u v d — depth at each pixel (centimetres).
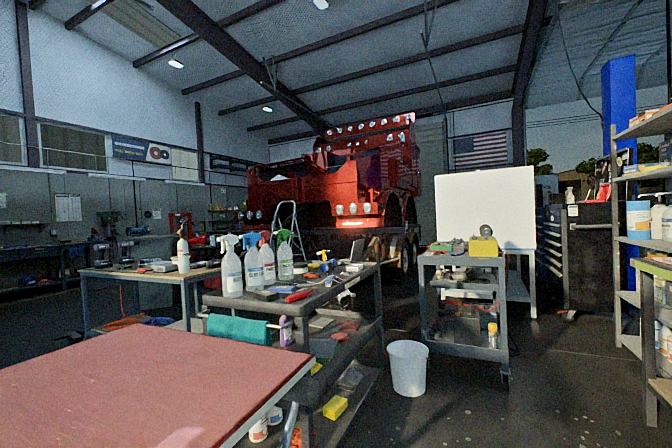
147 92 800.5
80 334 318.3
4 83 555.5
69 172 632.6
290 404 68.3
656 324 208.8
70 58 648.7
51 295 525.1
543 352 231.1
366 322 190.3
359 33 638.1
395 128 683.7
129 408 57.9
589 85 757.0
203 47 705.6
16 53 571.6
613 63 330.3
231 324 111.7
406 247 503.3
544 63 677.0
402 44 683.0
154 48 714.4
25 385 68.6
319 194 410.2
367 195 394.4
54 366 77.5
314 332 178.4
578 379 193.3
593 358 218.3
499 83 824.5
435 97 902.9
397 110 986.2
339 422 145.5
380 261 438.0
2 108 551.9
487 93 876.9
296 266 176.8
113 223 663.0
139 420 54.2
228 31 654.9
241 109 978.6
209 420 53.2
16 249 504.7
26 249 517.9
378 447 145.8
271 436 138.5
